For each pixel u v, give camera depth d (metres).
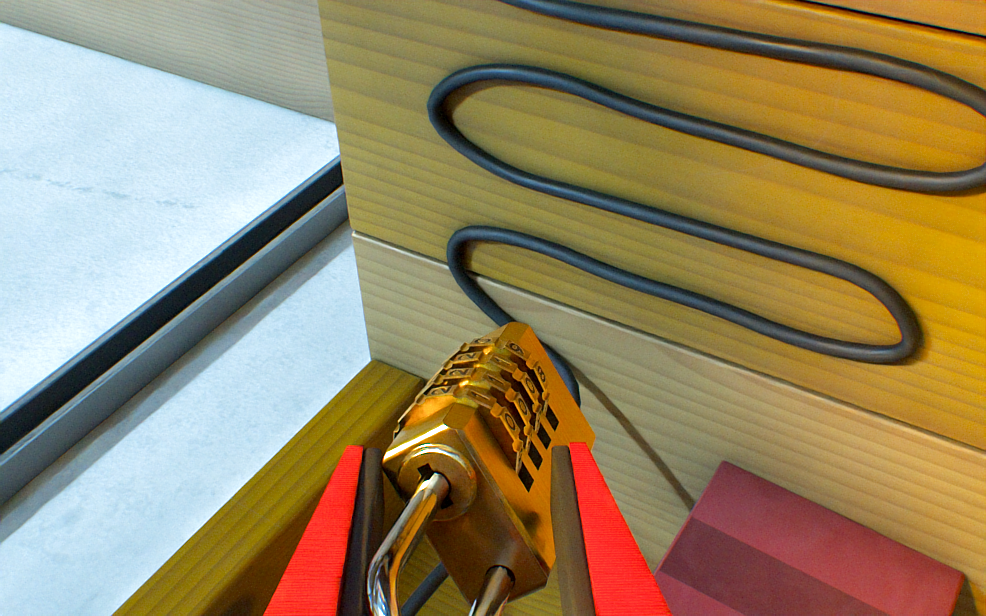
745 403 0.522
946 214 0.414
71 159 1.049
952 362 0.449
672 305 0.512
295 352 0.828
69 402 0.753
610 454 0.596
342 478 0.117
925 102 0.393
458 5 0.478
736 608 0.488
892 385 0.472
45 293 0.893
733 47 0.413
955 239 0.417
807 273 0.462
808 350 0.485
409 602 0.488
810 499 0.536
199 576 0.540
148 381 0.804
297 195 0.941
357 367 0.813
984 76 0.377
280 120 1.092
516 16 0.465
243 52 1.088
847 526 0.524
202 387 0.802
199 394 0.797
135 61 1.187
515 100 0.492
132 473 0.740
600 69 0.458
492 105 0.500
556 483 0.118
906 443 0.485
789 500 0.534
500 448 0.125
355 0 0.508
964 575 0.511
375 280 0.617
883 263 0.440
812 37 0.402
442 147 0.532
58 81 1.170
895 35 0.385
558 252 0.522
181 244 0.938
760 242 0.459
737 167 0.450
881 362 0.468
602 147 0.481
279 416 0.777
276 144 1.058
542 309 0.559
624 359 0.548
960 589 0.517
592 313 0.547
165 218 0.969
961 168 0.400
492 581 0.119
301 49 1.043
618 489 0.609
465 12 0.478
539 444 0.136
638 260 0.507
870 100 0.404
